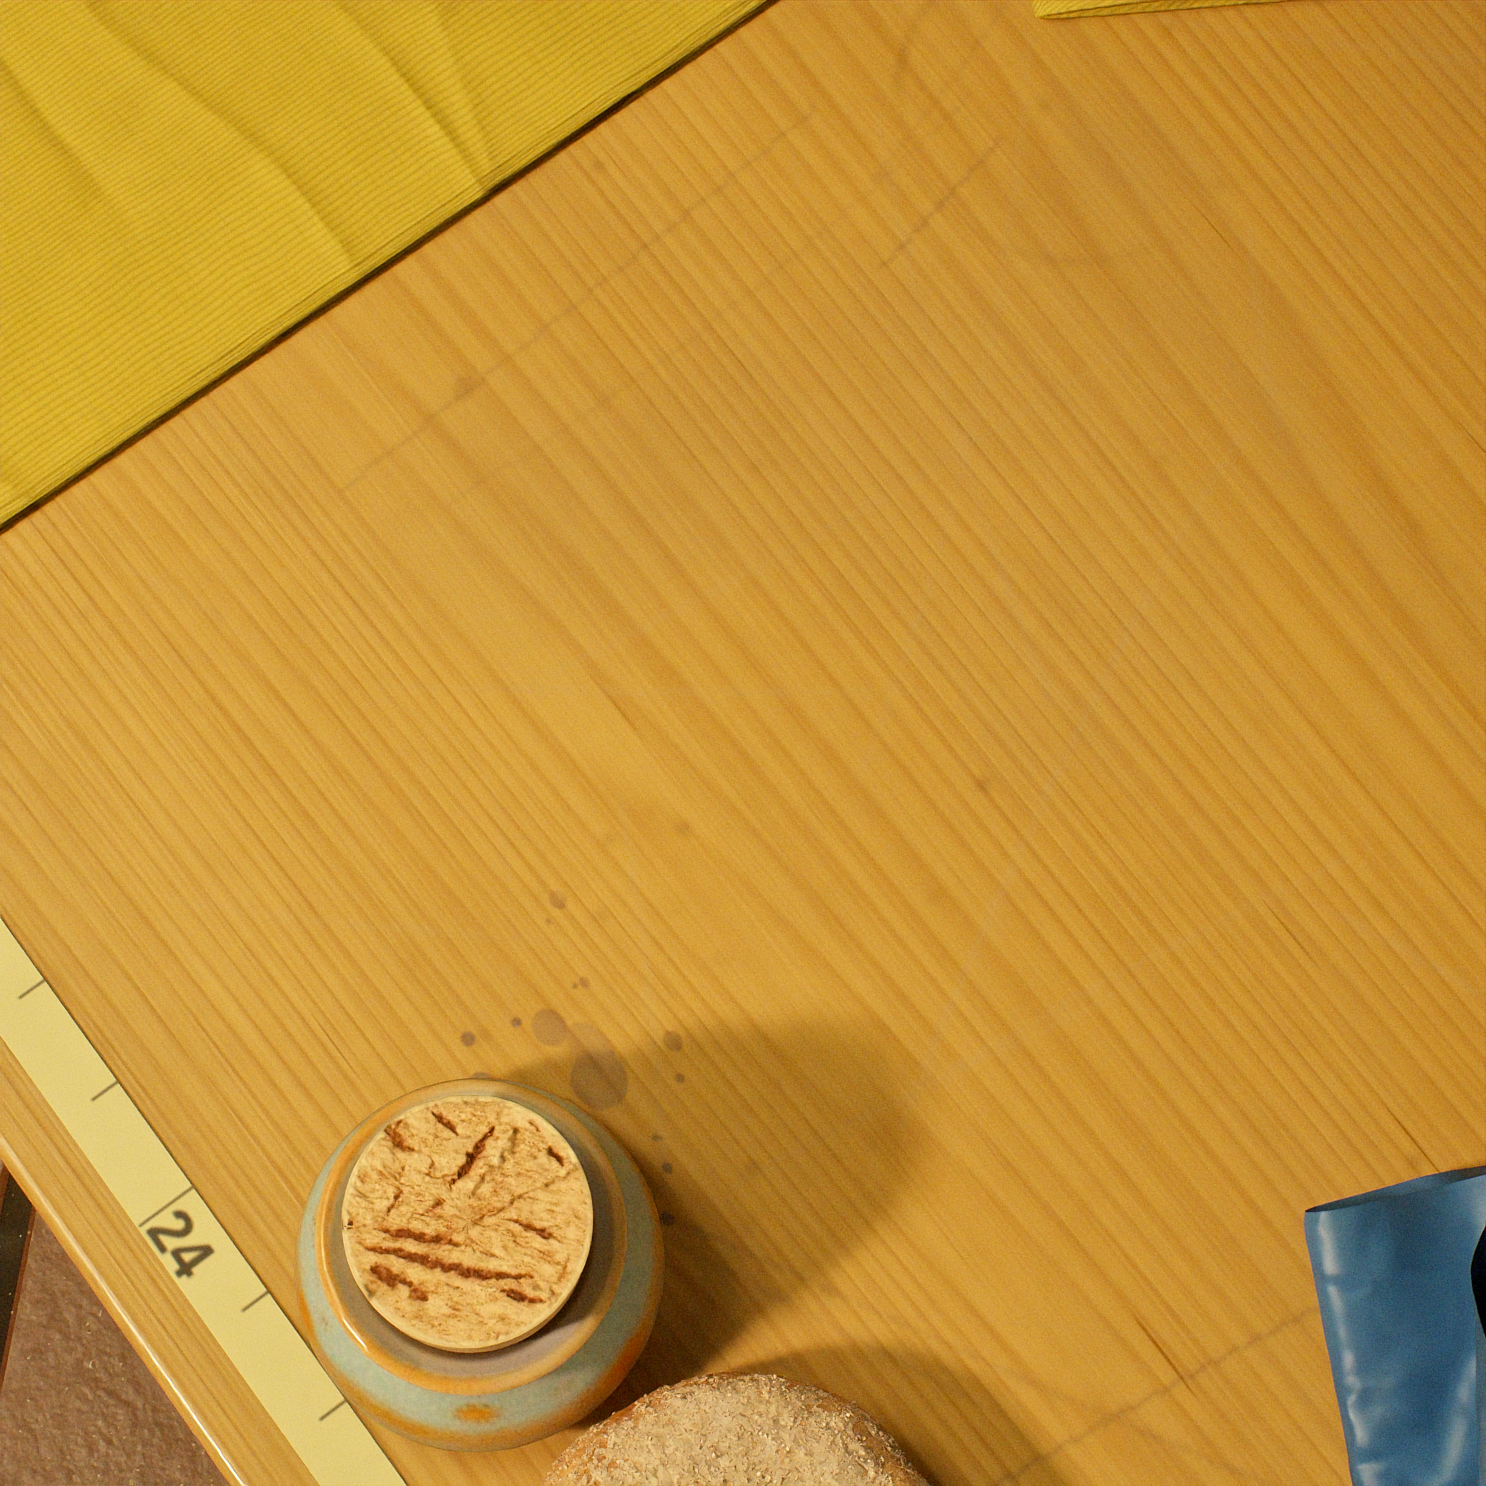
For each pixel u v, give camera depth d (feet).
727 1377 2.318
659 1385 2.392
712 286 2.613
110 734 2.514
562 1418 2.308
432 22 2.653
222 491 2.565
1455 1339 2.348
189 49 2.645
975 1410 2.390
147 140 2.624
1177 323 2.609
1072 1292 2.413
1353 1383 2.346
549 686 2.527
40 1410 5.186
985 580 2.553
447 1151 2.217
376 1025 2.458
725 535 2.560
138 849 2.491
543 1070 2.451
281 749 2.512
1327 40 2.674
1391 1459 2.340
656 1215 2.351
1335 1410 2.393
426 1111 2.224
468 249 2.619
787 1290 2.411
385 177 2.621
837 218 2.629
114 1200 2.423
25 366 2.575
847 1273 2.414
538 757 2.513
